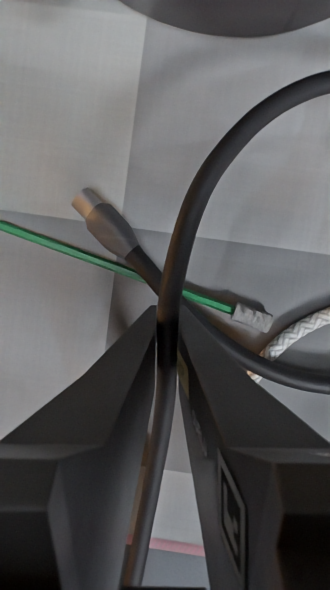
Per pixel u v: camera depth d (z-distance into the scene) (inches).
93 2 5.45
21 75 5.56
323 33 5.36
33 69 5.55
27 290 5.79
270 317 5.46
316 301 5.63
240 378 3.57
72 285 5.76
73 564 2.39
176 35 5.44
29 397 5.91
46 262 5.75
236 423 3.06
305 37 5.37
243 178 5.55
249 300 5.67
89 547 2.70
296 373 5.38
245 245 5.62
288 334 5.51
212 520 3.42
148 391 4.31
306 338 5.68
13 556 1.99
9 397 5.92
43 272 5.76
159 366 4.81
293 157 5.50
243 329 5.71
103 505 2.95
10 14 5.51
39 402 5.91
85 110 5.56
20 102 5.59
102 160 5.61
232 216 5.59
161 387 4.94
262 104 4.47
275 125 5.48
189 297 5.52
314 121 5.45
